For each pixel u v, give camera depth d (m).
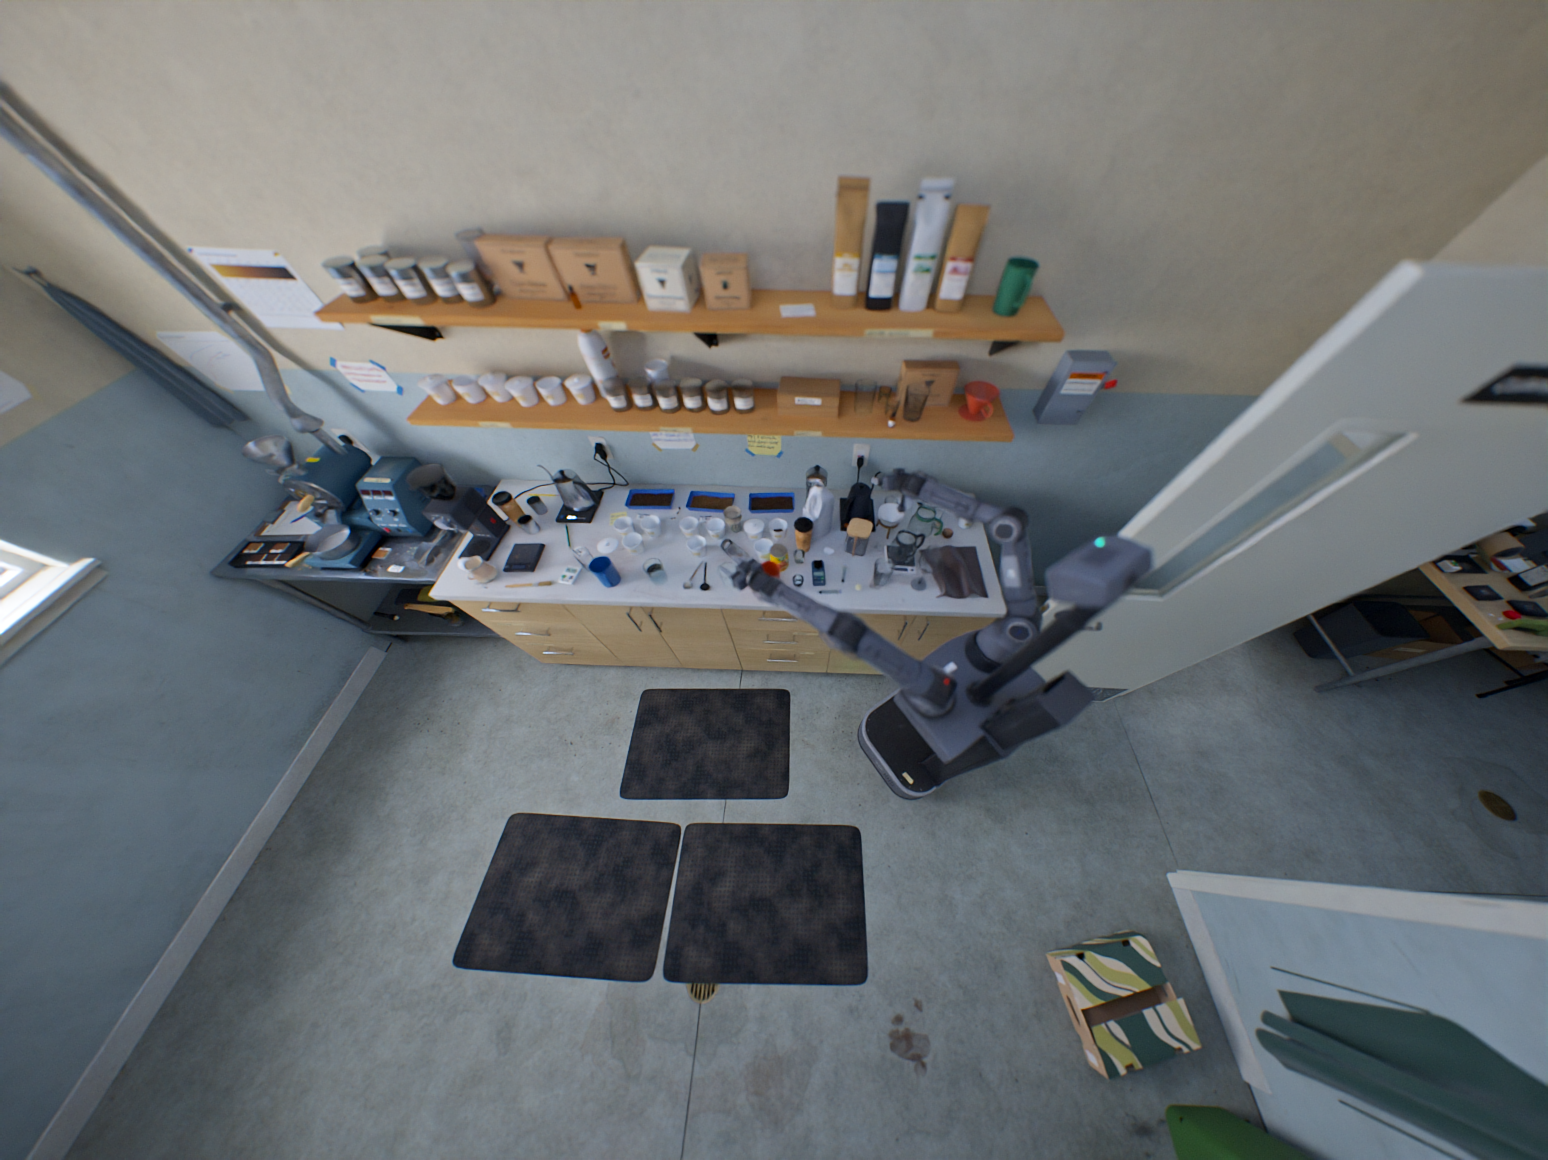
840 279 1.106
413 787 2.028
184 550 1.627
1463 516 0.964
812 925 1.744
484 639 2.473
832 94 0.908
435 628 2.244
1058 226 1.089
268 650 1.891
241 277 1.251
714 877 1.832
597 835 1.916
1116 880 1.850
